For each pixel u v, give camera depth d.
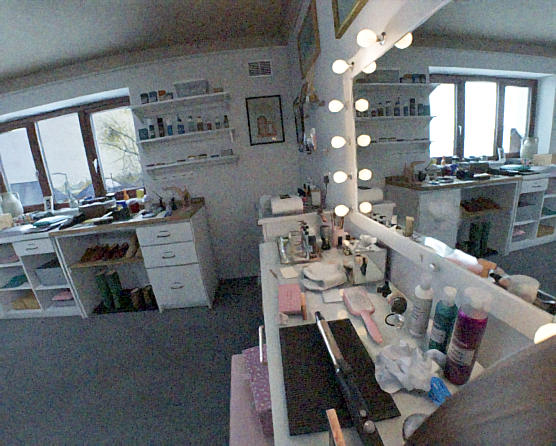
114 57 1.793
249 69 1.992
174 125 2.061
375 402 0.379
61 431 0.913
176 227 1.734
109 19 1.312
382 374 0.418
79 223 1.852
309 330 0.600
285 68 2.020
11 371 1.260
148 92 1.961
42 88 1.836
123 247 1.973
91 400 1.093
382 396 0.389
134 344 1.548
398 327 0.551
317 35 1.156
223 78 1.997
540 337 0.230
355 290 0.727
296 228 1.370
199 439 0.907
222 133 2.101
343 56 0.920
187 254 1.795
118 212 1.798
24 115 2.000
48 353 1.441
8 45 1.279
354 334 0.561
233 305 1.983
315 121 1.508
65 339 1.596
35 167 2.207
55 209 2.293
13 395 1.086
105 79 1.888
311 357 0.508
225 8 1.429
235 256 2.434
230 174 2.223
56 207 2.329
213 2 1.348
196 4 1.342
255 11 1.505
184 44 1.821
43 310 1.822
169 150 2.113
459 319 0.366
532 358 0.052
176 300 1.888
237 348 1.478
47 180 2.251
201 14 1.457
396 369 0.422
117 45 1.635
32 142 2.129
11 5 0.978
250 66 1.980
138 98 1.965
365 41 0.573
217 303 2.031
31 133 2.105
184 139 2.081
